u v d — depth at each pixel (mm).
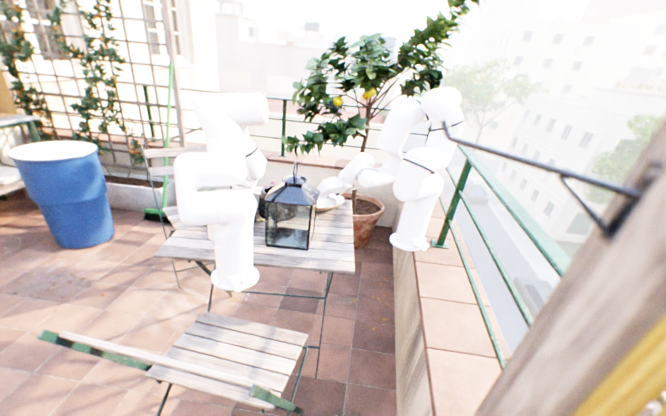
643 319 197
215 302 1840
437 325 1106
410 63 1906
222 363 993
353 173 1240
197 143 2860
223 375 610
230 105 849
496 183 1050
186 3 4763
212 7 5347
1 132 2661
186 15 4843
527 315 731
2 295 1760
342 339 1673
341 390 1419
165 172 1845
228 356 1017
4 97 2256
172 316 1722
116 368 1428
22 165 1839
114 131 3813
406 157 1018
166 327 1653
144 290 1882
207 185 825
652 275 188
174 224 1721
